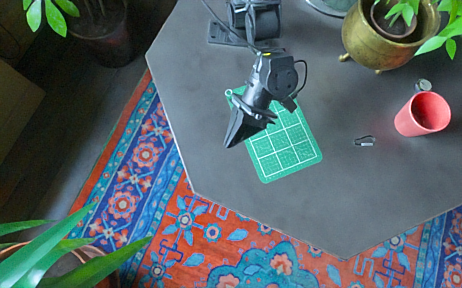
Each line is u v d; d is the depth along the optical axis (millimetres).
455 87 865
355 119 814
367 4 800
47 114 1504
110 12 1409
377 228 734
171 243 1365
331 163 773
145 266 1330
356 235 726
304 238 716
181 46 840
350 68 858
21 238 1335
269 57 507
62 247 660
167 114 780
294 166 762
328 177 762
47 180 1414
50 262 599
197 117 784
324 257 1395
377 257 1412
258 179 748
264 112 593
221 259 1360
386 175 775
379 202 753
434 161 795
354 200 750
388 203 754
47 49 1606
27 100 1431
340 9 899
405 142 805
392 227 738
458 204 766
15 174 1411
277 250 1388
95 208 1385
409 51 697
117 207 1393
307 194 746
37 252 564
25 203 1378
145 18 1703
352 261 1399
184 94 799
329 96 828
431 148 805
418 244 1442
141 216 1389
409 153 797
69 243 695
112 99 1551
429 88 836
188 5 880
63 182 1416
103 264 699
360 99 832
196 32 856
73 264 1019
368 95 837
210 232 1390
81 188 1407
